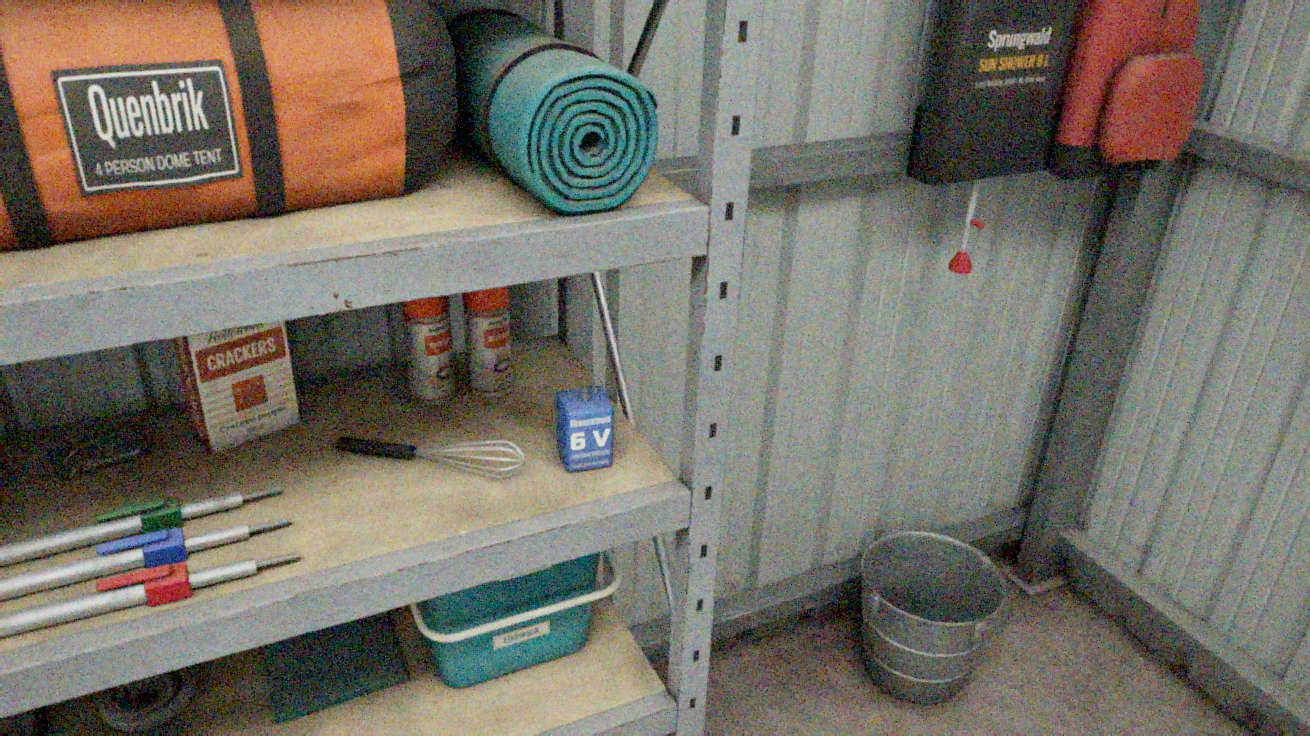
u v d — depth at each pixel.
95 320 0.905
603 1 1.612
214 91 0.949
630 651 1.624
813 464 2.301
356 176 1.077
